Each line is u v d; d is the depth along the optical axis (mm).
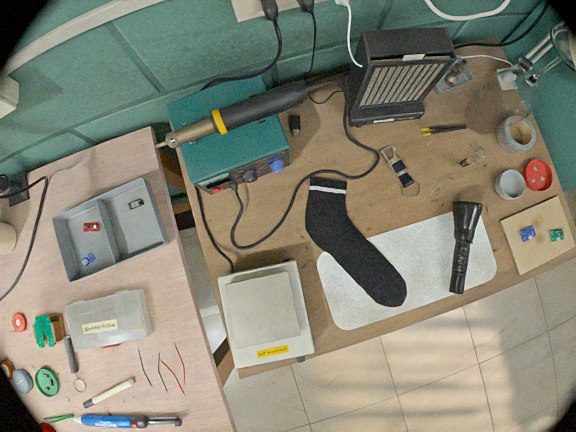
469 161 493
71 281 480
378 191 524
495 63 555
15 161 504
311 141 534
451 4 457
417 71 411
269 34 430
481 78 550
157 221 487
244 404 1186
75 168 528
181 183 748
